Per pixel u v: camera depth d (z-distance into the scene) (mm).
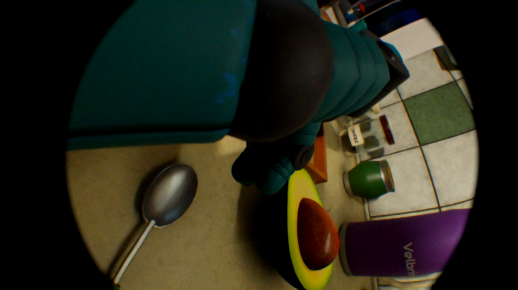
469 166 314
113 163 90
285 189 138
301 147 72
